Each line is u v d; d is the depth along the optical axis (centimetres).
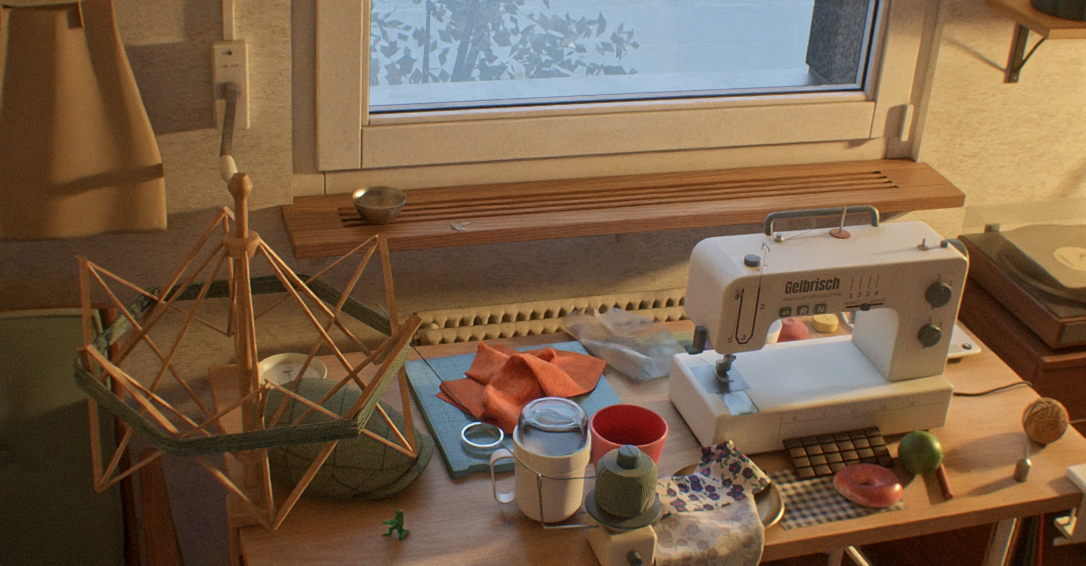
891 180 266.7
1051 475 211.9
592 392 221.5
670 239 266.3
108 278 235.6
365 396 168.6
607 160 257.2
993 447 217.8
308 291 183.0
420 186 248.2
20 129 213.0
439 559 185.5
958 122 274.2
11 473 217.4
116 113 216.7
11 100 210.6
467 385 219.7
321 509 192.9
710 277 203.7
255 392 155.9
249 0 221.3
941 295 210.1
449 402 215.8
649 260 267.1
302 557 183.7
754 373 216.2
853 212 215.2
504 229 237.1
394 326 185.6
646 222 244.9
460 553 186.9
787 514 199.3
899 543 298.5
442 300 257.4
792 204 253.7
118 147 219.4
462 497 197.7
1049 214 292.4
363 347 195.0
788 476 207.5
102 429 220.7
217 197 235.0
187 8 218.9
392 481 194.1
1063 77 277.0
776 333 225.9
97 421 171.3
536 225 238.9
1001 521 221.0
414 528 190.9
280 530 188.3
